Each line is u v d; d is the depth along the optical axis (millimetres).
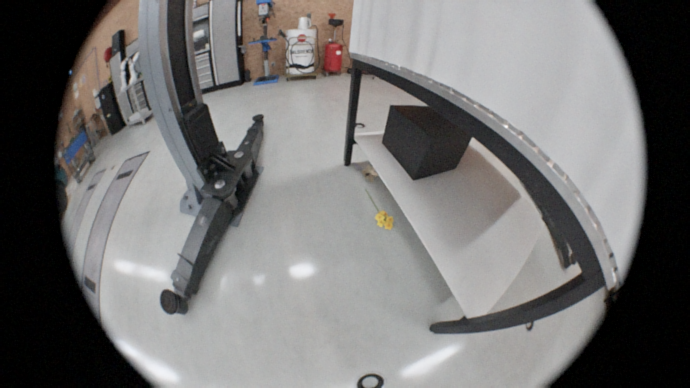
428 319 493
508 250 502
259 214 830
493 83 203
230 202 748
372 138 1054
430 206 688
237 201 807
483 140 271
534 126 154
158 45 231
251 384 185
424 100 405
